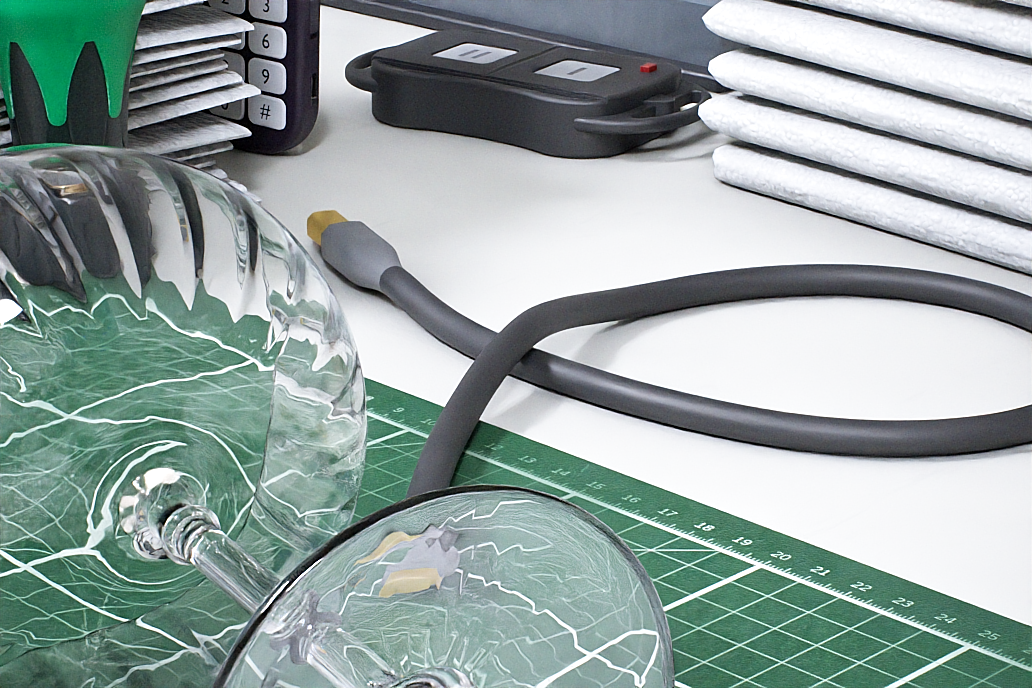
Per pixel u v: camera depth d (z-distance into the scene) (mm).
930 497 591
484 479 592
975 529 576
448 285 718
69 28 663
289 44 809
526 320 647
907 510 585
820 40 755
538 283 720
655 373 659
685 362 666
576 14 937
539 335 648
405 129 855
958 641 522
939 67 725
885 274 707
